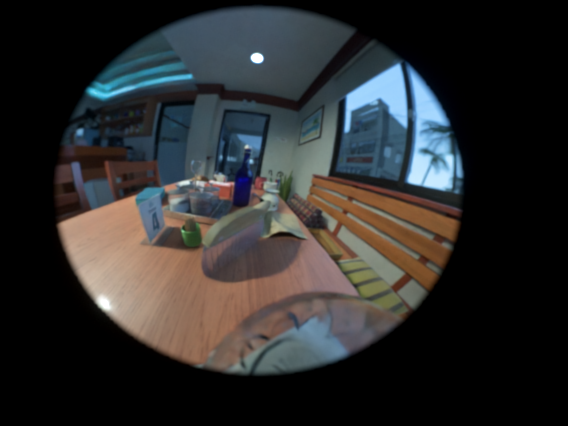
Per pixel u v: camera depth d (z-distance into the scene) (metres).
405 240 0.261
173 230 0.208
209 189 0.331
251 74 1.175
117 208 0.207
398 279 0.232
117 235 0.129
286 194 1.576
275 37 0.508
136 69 0.825
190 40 0.478
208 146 1.893
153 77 1.119
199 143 1.803
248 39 0.554
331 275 0.142
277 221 0.322
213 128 1.888
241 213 0.147
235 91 1.658
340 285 0.119
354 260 0.393
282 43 0.576
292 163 2.091
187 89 1.500
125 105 1.287
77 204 0.581
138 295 0.061
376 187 0.466
